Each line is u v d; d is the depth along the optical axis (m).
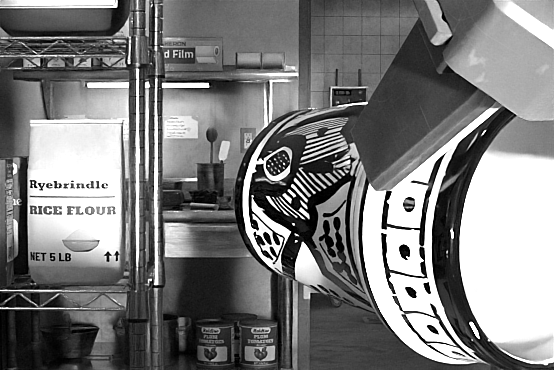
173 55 5.736
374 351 7.315
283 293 5.365
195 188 6.025
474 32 0.287
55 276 2.060
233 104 6.040
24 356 5.629
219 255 5.342
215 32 6.021
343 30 10.677
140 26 1.984
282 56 5.827
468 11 0.288
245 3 6.019
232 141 6.048
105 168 2.052
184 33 6.017
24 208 2.192
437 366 6.850
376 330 8.073
